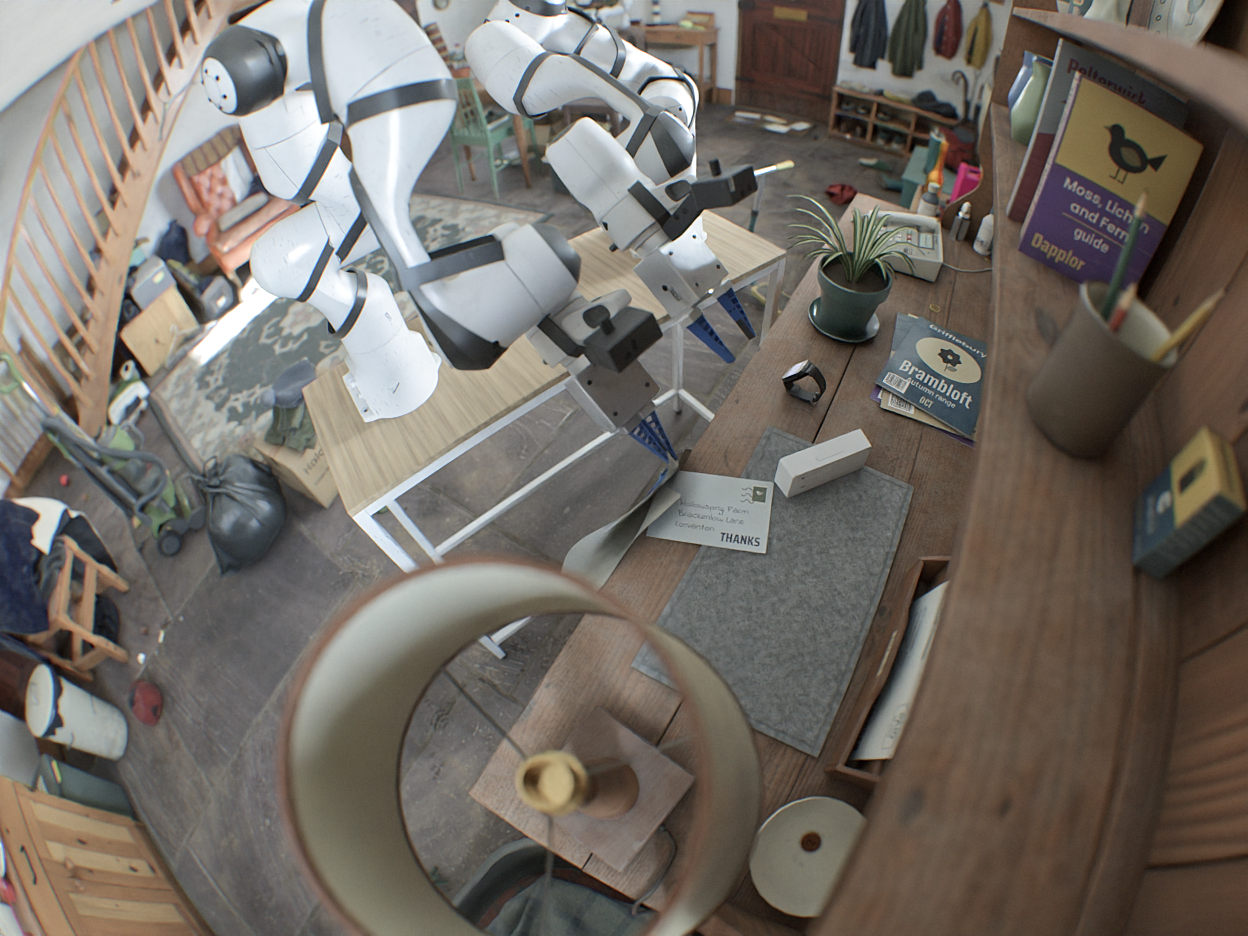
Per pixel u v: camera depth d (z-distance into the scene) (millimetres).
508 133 2897
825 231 2797
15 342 1427
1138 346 255
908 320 968
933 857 165
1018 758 186
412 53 321
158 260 2113
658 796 486
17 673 831
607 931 911
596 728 531
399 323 757
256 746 1176
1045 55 739
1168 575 232
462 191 3220
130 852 680
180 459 1873
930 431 808
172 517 1544
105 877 476
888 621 622
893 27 3007
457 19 3806
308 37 267
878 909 154
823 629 618
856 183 3245
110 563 1434
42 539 896
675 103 760
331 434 814
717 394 2025
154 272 2039
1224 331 232
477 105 2565
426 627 277
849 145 3738
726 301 673
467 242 508
